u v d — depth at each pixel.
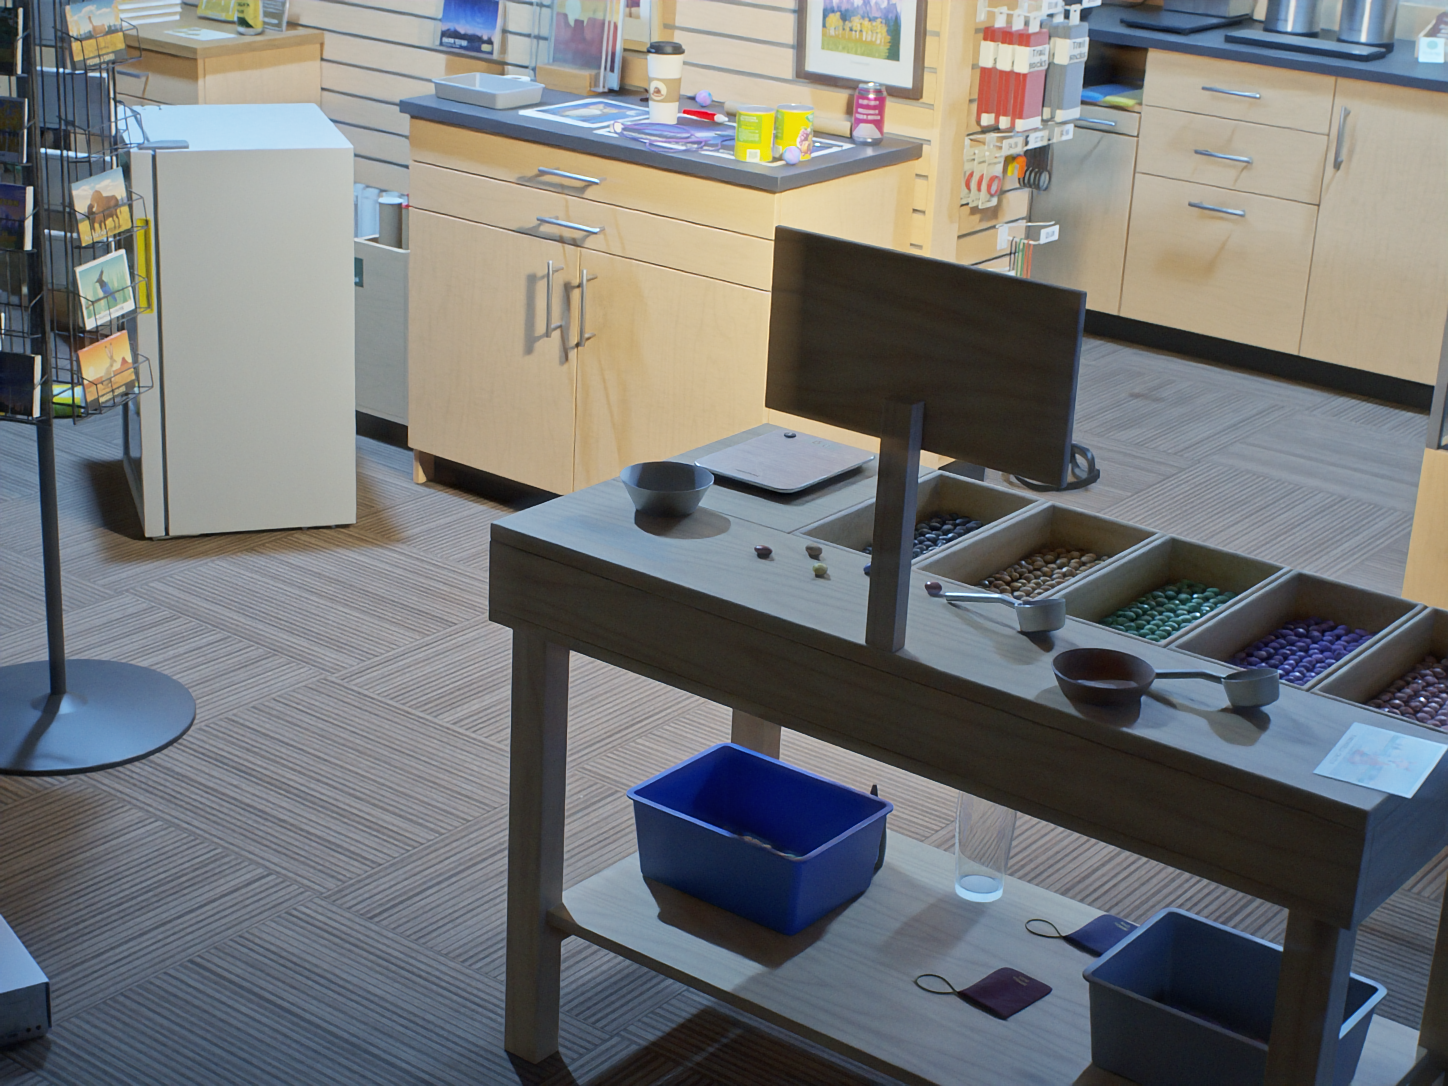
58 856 3.862
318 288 5.090
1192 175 6.714
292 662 4.619
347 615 4.849
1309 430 6.322
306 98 6.139
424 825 4.019
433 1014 3.475
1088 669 2.730
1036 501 3.295
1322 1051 2.578
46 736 4.217
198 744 4.267
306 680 4.544
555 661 3.166
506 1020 3.378
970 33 5.071
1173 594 3.117
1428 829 2.611
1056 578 3.157
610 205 5.019
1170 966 3.124
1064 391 2.570
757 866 3.241
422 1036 3.420
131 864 3.848
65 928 3.653
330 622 4.811
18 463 5.612
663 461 3.230
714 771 3.503
